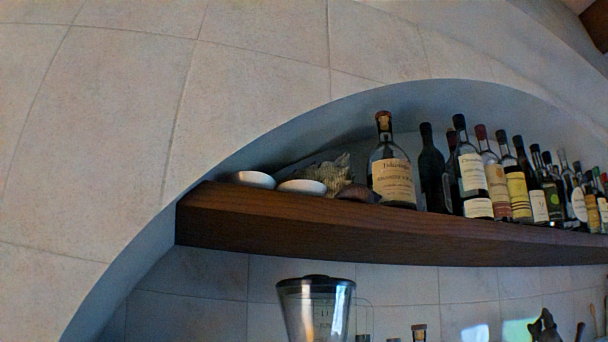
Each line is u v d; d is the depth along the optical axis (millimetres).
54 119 443
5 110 410
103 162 455
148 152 487
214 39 604
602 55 1069
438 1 780
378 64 732
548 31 810
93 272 399
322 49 688
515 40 868
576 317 1124
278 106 598
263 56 628
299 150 825
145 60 538
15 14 463
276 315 752
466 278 975
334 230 616
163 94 529
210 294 718
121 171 462
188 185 493
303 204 572
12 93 423
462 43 909
